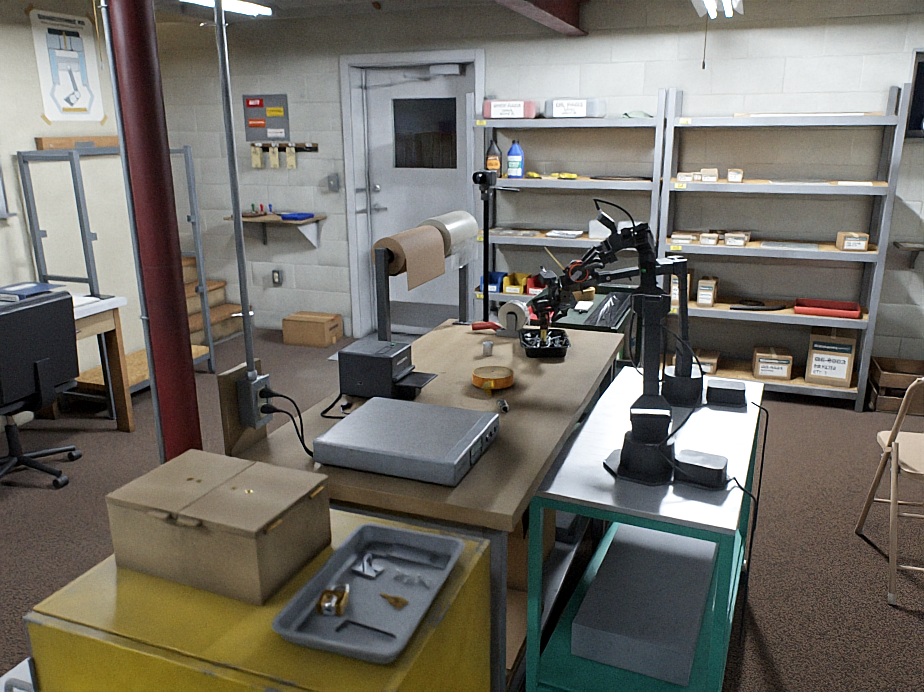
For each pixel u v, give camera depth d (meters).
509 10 4.844
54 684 1.148
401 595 1.171
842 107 4.328
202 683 1.025
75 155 3.869
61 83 4.260
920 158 4.258
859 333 4.571
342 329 5.939
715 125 4.177
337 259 5.786
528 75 4.909
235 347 5.664
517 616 2.161
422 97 5.417
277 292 6.066
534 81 4.906
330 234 5.751
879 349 4.595
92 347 4.640
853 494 3.360
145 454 3.824
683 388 2.326
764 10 4.339
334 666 1.022
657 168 4.343
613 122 4.365
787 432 4.038
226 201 6.009
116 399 4.066
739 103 4.512
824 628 2.472
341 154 5.539
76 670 1.119
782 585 2.704
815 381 4.426
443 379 2.232
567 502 1.765
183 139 5.999
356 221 5.640
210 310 6.020
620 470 1.867
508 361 2.397
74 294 4.012
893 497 2.629
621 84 4.721
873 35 4.184
